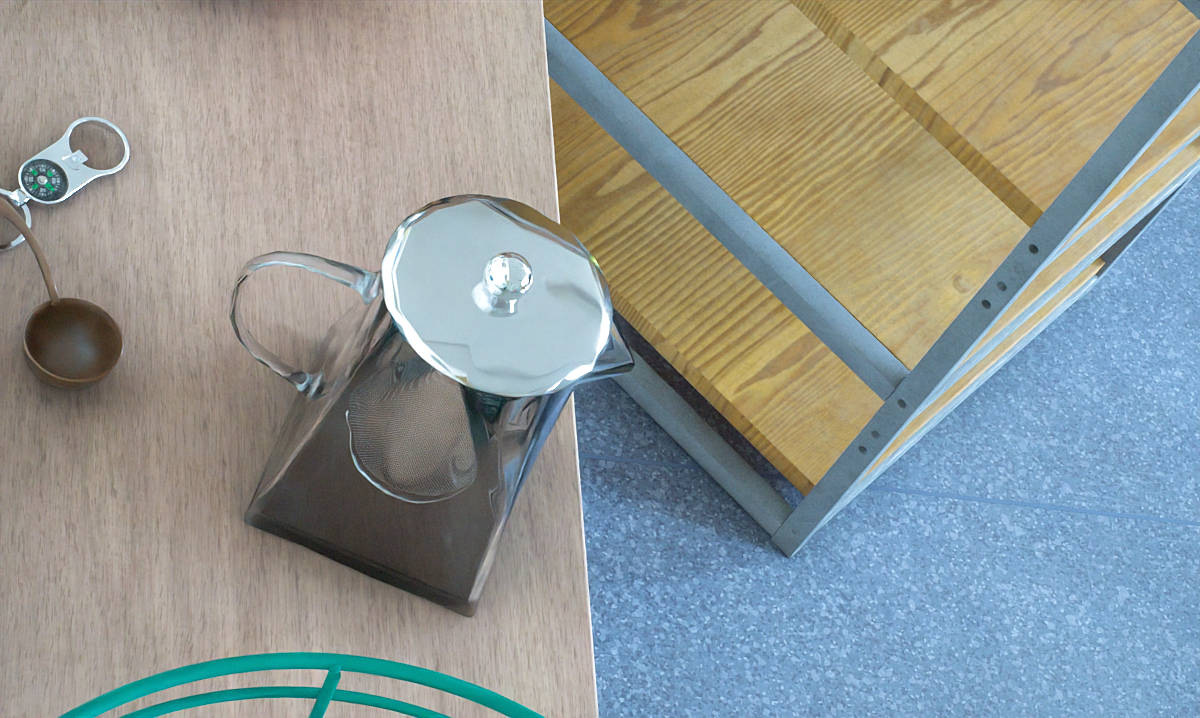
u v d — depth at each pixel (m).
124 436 1.068
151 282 1.111
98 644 1.016
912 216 2.144
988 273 2.139
